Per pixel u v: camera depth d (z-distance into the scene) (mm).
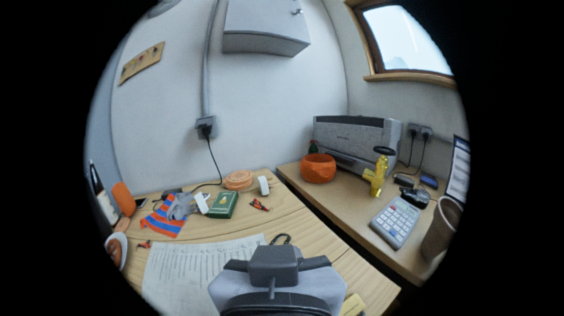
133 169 252
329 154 444
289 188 533
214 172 446
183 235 173
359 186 311
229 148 449
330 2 277
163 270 69
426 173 223
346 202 259
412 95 244
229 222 234
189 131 363
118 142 173
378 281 55
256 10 186
